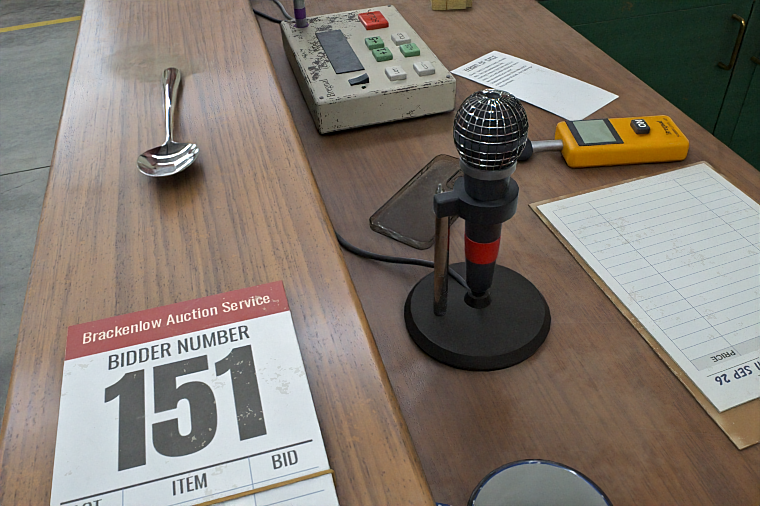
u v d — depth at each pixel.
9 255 2.101
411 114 0.831
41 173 2.465
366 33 0.937
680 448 0.473
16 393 0.283
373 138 0.817
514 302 0.567
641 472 0.460
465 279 0.590
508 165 0.460
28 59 3.289
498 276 0.594
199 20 0.605
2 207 2.307
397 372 0.538
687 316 0.564
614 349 0.546
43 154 2.570
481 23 1.081
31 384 0.287
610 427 0.489
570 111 0.846
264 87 0.495
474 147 0.443
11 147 2.624
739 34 1.376
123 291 0.330
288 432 0.251
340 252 0.348
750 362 0.523
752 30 1.425
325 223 0.366
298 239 0.356
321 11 1.151
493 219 0.480
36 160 2.539
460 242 0.659
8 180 2.439
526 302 0.569
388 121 0.829
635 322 0.564
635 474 0.459
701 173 0.725
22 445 0.263
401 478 0.246
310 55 0.888
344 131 0.833
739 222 0.657
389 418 0.266
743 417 0.487
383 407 0.271
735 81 1.504
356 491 0.243
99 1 0.659
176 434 0.252
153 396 0.266
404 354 0.552
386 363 0.545
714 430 0.483
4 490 0.248
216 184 0.399
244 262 0.343
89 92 0.502
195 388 0.269
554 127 0.820
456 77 0.935
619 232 0.653
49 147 2.609
